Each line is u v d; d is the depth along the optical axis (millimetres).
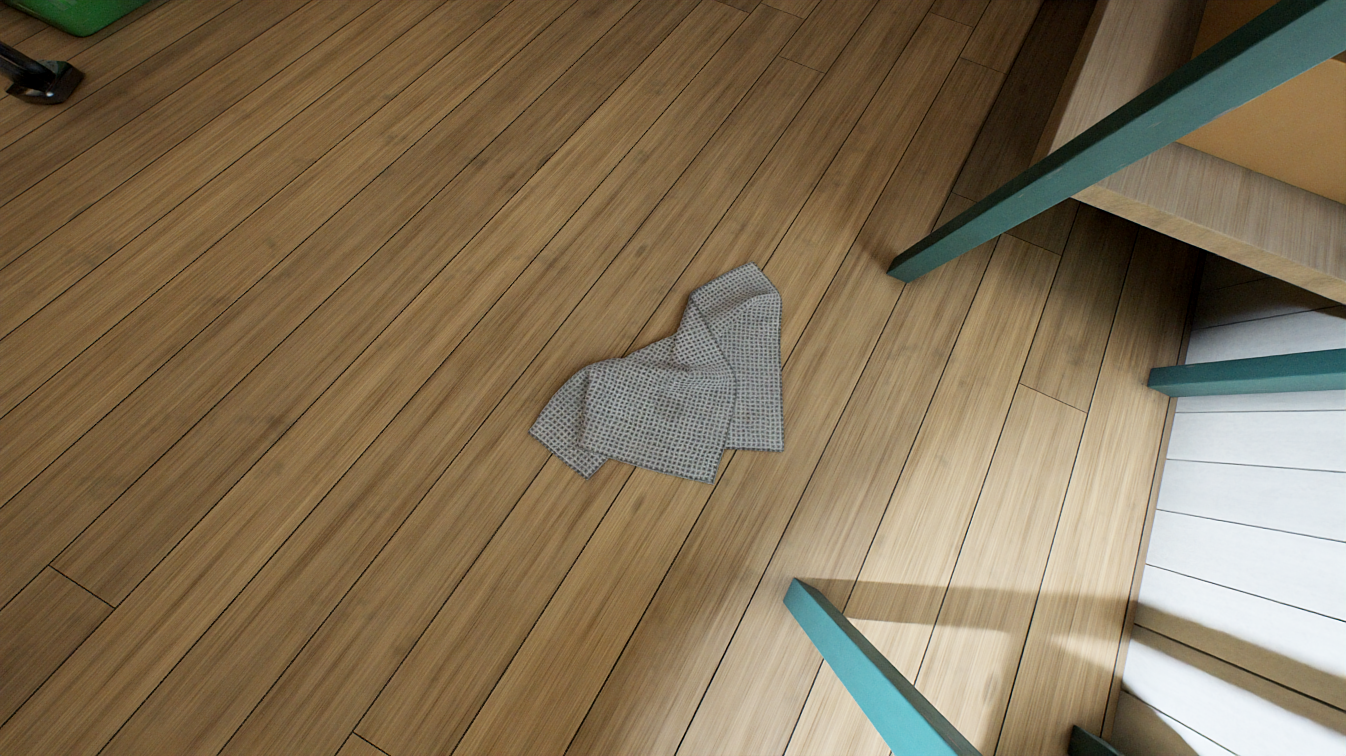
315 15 689
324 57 659
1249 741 340
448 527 445
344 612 415
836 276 571
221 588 416
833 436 497
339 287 533
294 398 482
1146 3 452
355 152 601
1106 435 514
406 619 415
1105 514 482
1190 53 428
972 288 575
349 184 582
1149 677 412
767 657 419
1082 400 528
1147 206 359
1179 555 445
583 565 439
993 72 723
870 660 290
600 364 485
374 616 415
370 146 606
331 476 456
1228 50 238
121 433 460
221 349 496
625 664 412
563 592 430
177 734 378
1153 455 509
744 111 664
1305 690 330
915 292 569
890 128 667
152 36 656
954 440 503
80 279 520
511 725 391
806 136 653
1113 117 302
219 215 556
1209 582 419
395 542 437
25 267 519
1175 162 376
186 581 417
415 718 390
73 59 633
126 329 499
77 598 408
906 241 596
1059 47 753
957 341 547
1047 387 532
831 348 535
